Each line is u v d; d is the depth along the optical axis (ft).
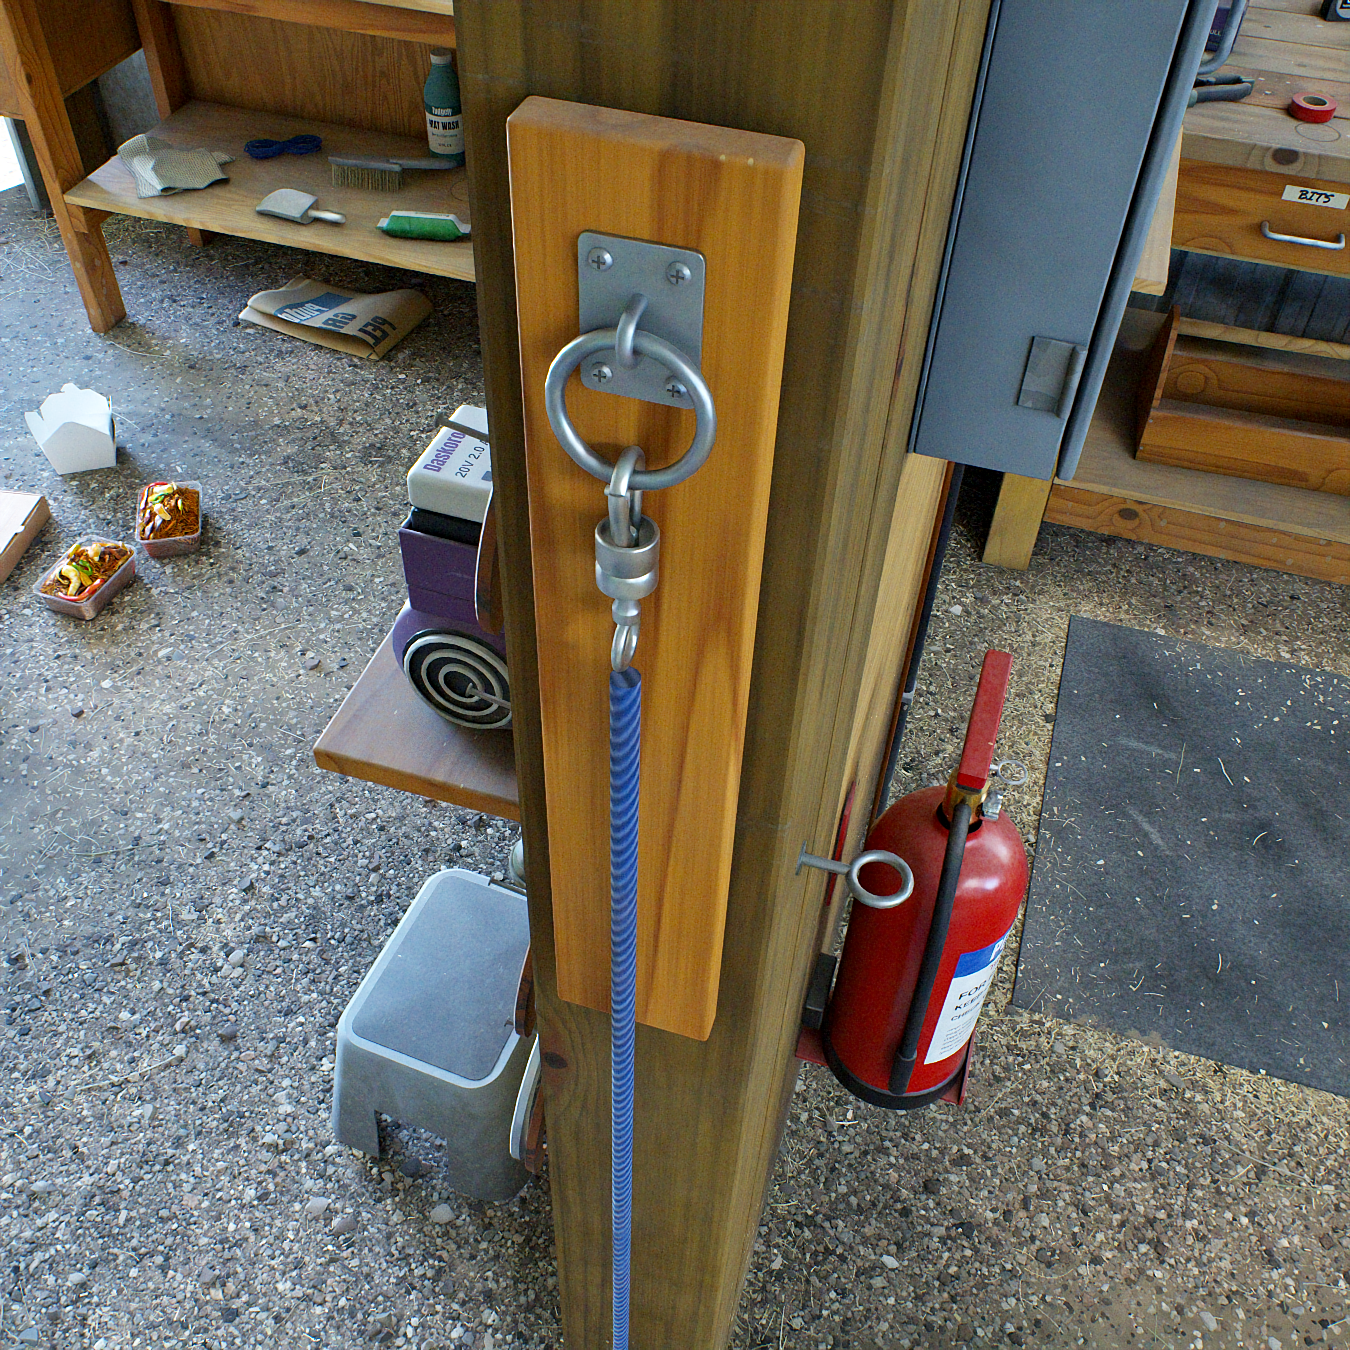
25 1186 5.730
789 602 1.757
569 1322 4.016
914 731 7.690
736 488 1.568
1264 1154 6.013
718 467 1.555
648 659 1.814
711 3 1.263
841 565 1.882
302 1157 5.853
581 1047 2.784
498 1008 5.567
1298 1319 5.523
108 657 7.895
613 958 2.253
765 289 1.379
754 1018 2.506
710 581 1.682
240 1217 5.667
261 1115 5.983
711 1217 3.182
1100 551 8.861
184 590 8.311
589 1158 3.156
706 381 1.478
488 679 3.257
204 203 9.395
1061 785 7.446
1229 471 8.140
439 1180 5.805
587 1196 3.316
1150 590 8.611
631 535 1.586
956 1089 4.656
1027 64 2.149
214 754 7.413
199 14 10.037
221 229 9.216
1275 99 6.733
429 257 8.987
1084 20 2.081
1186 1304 5.551
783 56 1.277
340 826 7.101
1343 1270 5.667
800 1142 5.974
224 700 7.690
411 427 9.550
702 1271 3.431
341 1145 5.899
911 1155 5.958
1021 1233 5.734
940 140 1.818
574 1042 2.778
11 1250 5.544
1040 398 2.543
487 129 1.420
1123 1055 6.333
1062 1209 5.812
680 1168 3.046
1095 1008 6.484
